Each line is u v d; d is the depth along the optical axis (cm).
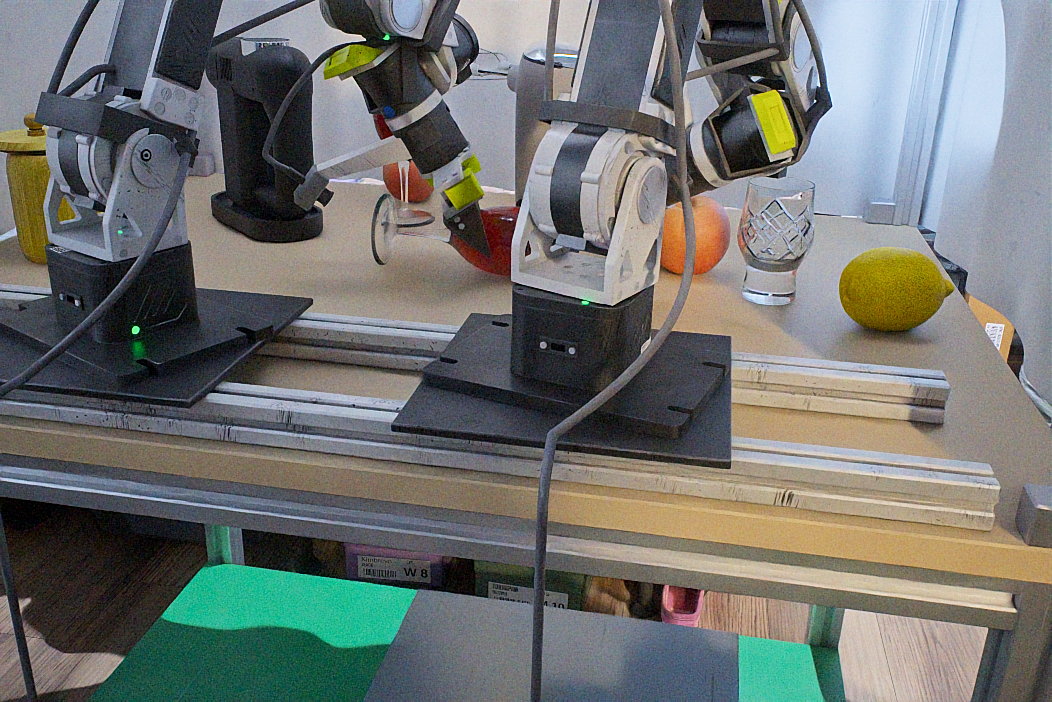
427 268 101.9
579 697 110.2
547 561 64.0
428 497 62.8
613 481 61.2
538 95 98.0
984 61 102.7
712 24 78.2
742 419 70.9
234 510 67.4
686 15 62.3
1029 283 86.3
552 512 61.4
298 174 92.7
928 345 85.3
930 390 70.0
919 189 120.5
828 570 61.5
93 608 184.9
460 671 113.7
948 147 117.0
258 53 102.8
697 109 127.9
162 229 64.5
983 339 86.9
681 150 61.0
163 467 65.9
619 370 63.6
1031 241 87.4
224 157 114.1
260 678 134.7
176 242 71.1
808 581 61.2
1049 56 85.8
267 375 76.0
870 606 60.7
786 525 58.7
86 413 67.0
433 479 62.2
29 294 82.6
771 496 59.5
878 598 60.4
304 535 67.0
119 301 68.4
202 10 69.2
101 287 67.7
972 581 58.8
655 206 62.9
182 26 68.2
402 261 103.9
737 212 126.9
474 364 67.4
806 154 126.4
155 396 63.6
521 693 110.6
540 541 55.1
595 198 60.2
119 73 69.4
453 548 65.0
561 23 127.0
